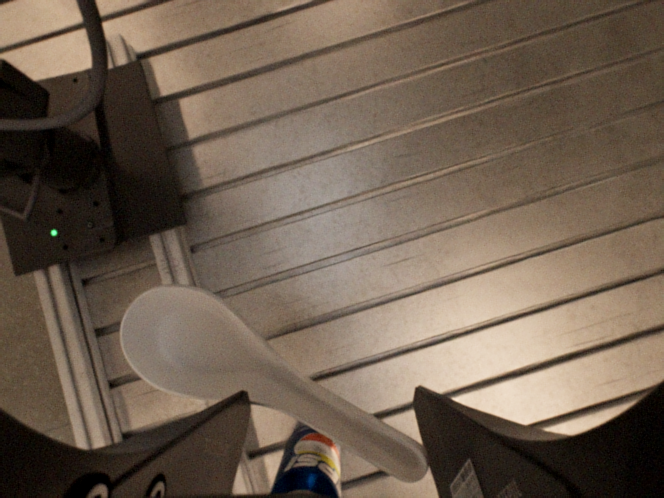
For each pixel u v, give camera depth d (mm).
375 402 408
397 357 411
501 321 423
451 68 430
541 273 413
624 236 414
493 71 429
